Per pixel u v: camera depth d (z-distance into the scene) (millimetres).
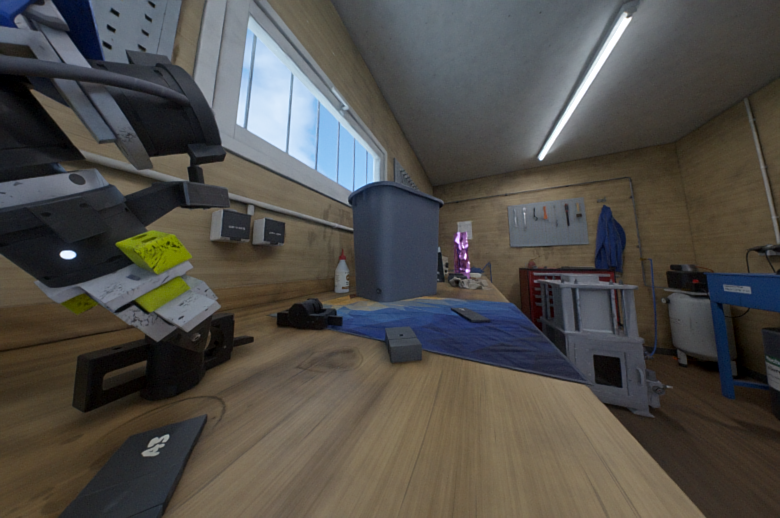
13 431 116
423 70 1257
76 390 128
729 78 1237
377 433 125
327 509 84
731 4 865
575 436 120
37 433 116
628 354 1160
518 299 2489
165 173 387
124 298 100
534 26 1005
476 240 2796
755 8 870
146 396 150
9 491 83
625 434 120
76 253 105
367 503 87
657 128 1752
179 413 138
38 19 81
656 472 96
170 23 385
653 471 97
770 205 1283
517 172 2623
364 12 955
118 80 95
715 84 1287
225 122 491
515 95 1440
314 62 778
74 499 79
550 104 1516
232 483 94
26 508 78
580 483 93
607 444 113
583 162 2295
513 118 1673
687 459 839
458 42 1090
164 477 90
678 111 1543
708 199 1682
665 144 1976
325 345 262
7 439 110
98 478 87
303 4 748
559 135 1887
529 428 127
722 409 1122
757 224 1371
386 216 564
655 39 1039
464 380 182
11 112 82
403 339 235
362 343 269
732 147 1488
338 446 115
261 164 563
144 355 152
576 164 2326
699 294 1538
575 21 976
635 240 2029
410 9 944
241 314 421
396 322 363
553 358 220
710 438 935
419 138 1956
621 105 1505
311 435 123
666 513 79
